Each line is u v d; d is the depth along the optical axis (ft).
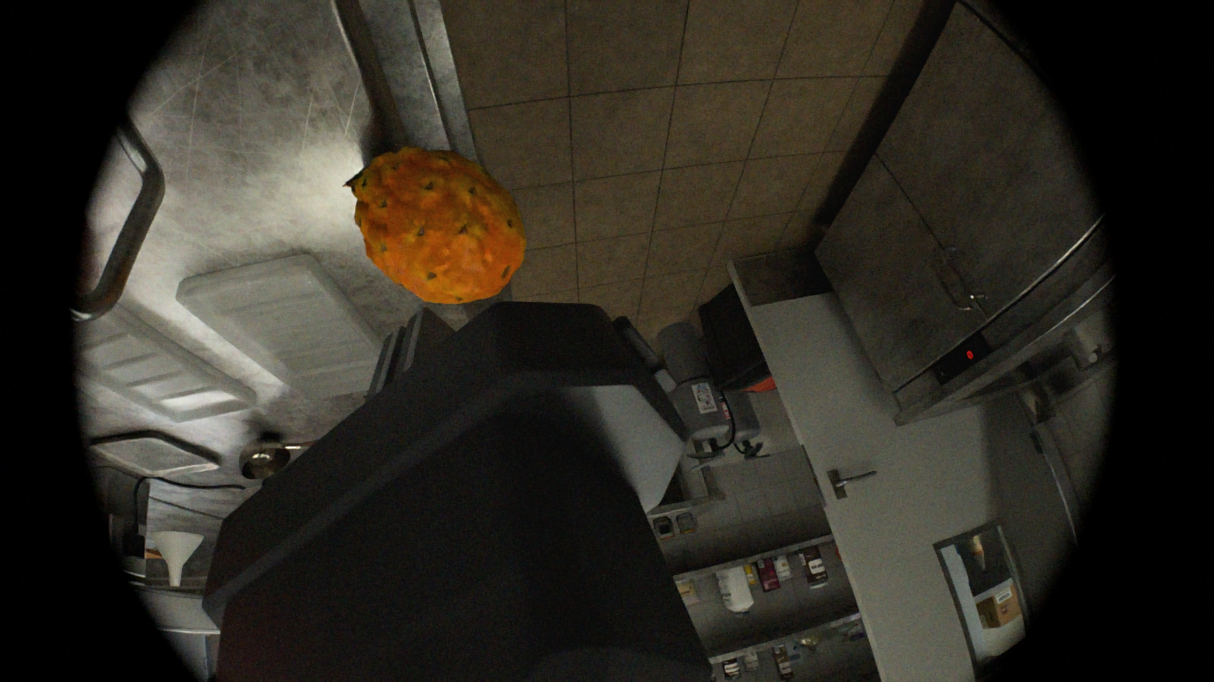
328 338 1.328
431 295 0.778
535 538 0.182
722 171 5.082
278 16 0.587
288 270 1.050
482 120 3.969
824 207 5.986
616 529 0.238
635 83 3.942
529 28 3.346
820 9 3.561
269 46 0.621
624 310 7.314
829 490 5.041
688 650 0.215
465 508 0.203
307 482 0.282
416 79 1.811
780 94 4.295
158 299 1.018
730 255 6.555
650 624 0.198
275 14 0.583
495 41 3.381
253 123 0.721
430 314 0.493
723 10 3.474
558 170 4.632
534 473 0.212
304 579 0.236
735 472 10.114
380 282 1.162
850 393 5.587
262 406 1.610
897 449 5.225
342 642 0.192
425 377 0.277
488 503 0.197
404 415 0.264
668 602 0.235
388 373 0.420
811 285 6.366
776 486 9.961
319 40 0.637
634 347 0.321
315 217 0.935
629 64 3.771
